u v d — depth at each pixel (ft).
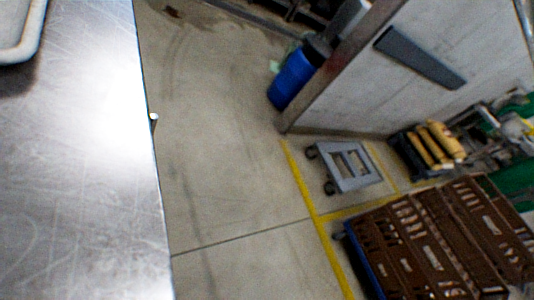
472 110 9.701
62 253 0.447
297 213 4.744
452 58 5.680
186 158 4.042
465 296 3.213
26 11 0.655
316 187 5.514
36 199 0.470
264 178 4.777
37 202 0.468
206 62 5.840
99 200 0.525
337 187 5.149
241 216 4.010
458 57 5.744
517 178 9.679
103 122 0.627
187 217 3.500
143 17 5.465
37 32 0.588
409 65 5.107
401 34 4.124
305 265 4.169
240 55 6.927
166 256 0.536
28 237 0.435
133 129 0.662
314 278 4.123
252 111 5.770
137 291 0.475
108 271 0.468
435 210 4.557
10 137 0.502
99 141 0.594
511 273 4.138
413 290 3.849
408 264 3.760
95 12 0.826
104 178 0.554
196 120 4.632
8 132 0.504
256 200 4.367
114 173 0.572
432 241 3.494
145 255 0.515
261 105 6.115
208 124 4.748
